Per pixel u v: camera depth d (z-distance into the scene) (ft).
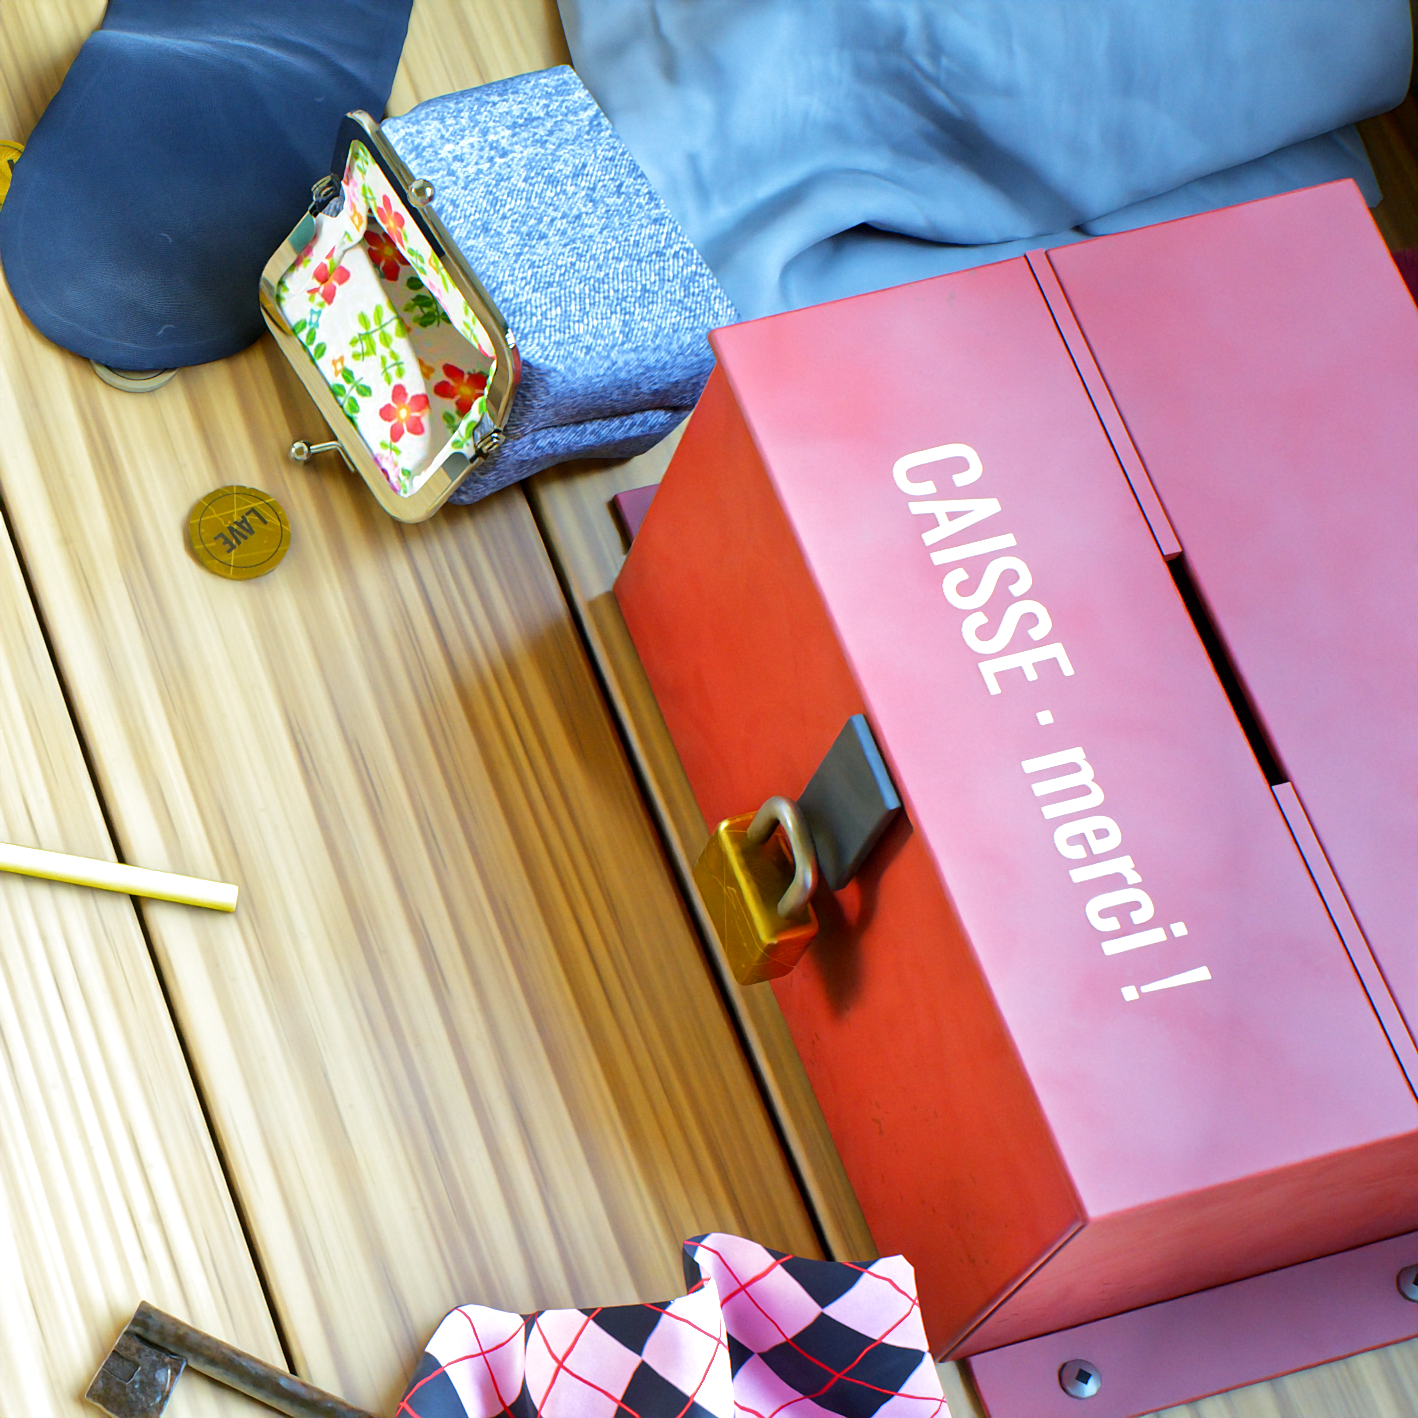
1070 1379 2.984
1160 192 3.369
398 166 3.052
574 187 3.174
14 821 3.126
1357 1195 2.863
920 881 2.770
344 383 3.235
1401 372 2.909
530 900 3.133
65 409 3.283
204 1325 2.968
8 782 3.139
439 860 3.141
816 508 2.825
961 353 2.887
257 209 3.369
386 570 3.245
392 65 3.442
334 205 3.210
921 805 2.734
